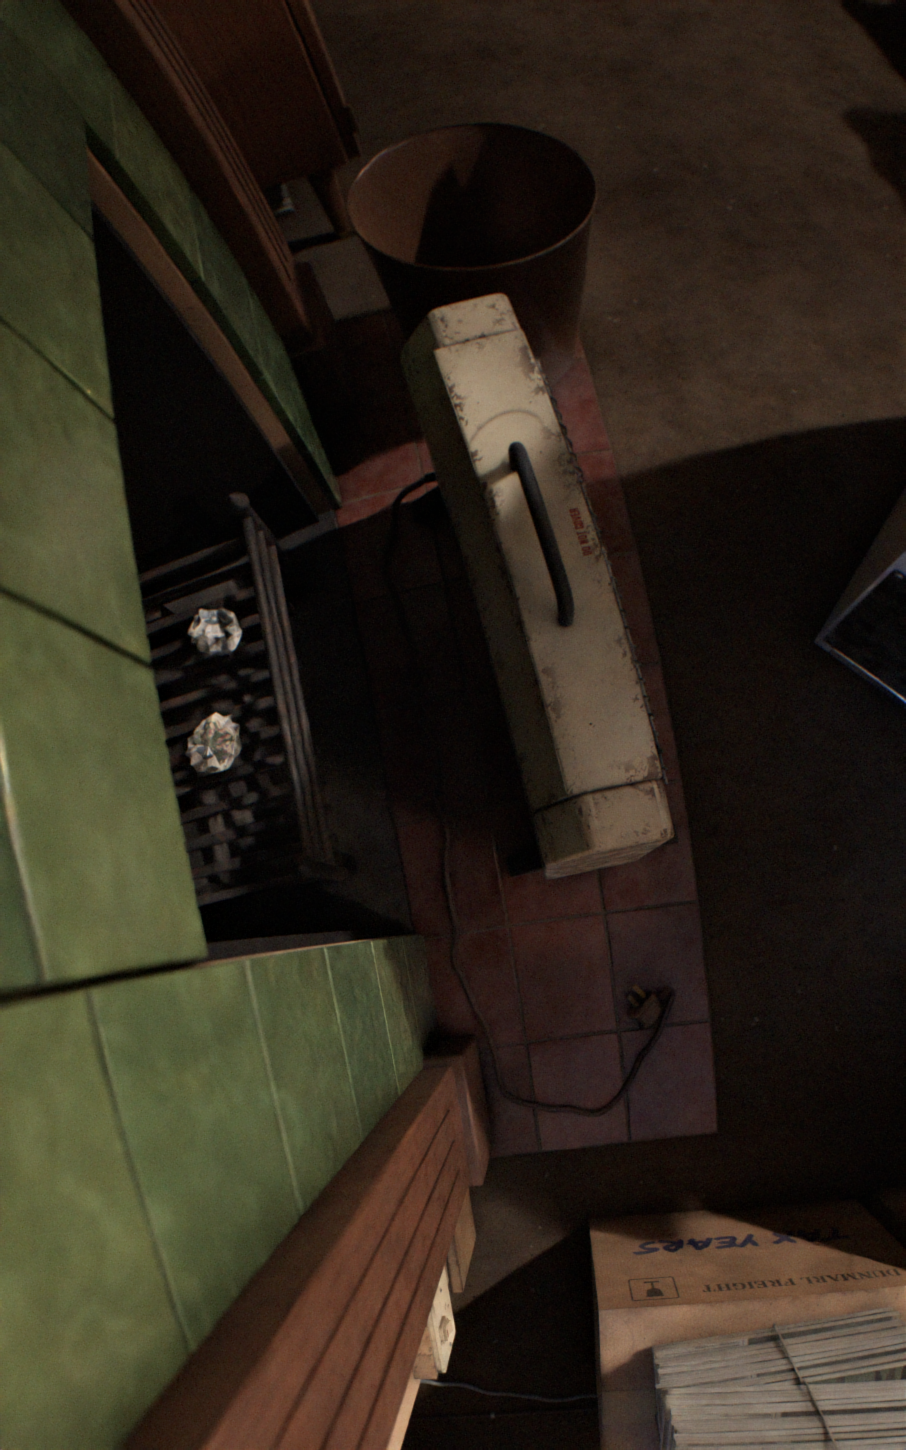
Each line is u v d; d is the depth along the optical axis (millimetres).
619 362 618
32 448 196
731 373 597
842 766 766
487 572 516
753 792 801
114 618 263
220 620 714
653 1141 977
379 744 859
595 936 896
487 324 409
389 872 906
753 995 887
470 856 889
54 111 136
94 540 244
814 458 623
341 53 395
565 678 524
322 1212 435
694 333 581
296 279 493
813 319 535
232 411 509
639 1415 827
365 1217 435
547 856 620
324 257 598
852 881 813
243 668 840
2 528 188
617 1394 823
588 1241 1042
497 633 541
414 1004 826
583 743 540
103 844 258
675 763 804
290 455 615
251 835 917
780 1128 938
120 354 394
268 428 559
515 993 939
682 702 779
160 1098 290
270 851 843
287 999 439
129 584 273
